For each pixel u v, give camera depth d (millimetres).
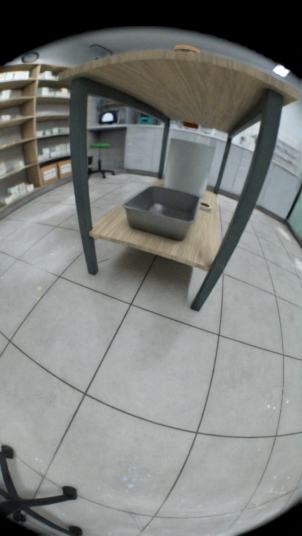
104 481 255
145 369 531
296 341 605
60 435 345
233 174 1676
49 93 634
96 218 1162
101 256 878
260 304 752
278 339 617
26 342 535
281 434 316
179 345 596
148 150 1849
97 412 421
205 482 248
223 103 266
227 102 244
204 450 341
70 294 704
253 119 228
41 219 1159
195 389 489
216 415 424
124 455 332
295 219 1480
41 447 296
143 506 185
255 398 450
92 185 1776
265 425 366
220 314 696
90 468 284
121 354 559
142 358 556
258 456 278
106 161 2625
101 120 1783
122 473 285
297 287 887
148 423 411
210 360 560
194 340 611
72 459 295
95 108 1591
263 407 419
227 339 618
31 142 1036
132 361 546
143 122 1626
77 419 395
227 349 589
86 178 449
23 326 576
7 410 347
